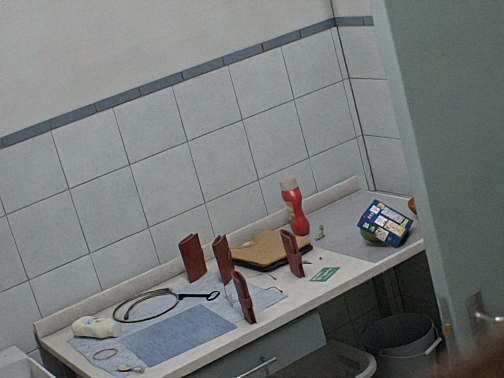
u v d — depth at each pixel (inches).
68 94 112.02
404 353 122.59
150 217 119.36
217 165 124.29
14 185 108.91
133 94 116.61
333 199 133.56
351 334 138.92
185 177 121.77
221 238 114.89
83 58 112.74
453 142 73.54
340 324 137.64
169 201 120.72
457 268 74.56
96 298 114.45
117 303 116.09
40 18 109.22
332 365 126.23
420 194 72.61
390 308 138.85
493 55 75.99
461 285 74.96
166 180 120.27
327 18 132.36
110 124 115.35
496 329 77.96
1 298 108.84
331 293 106.68
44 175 110.98
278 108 128.94
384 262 110.64
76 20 111.82
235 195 126.17
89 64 113.24
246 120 126.25
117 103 115.49
